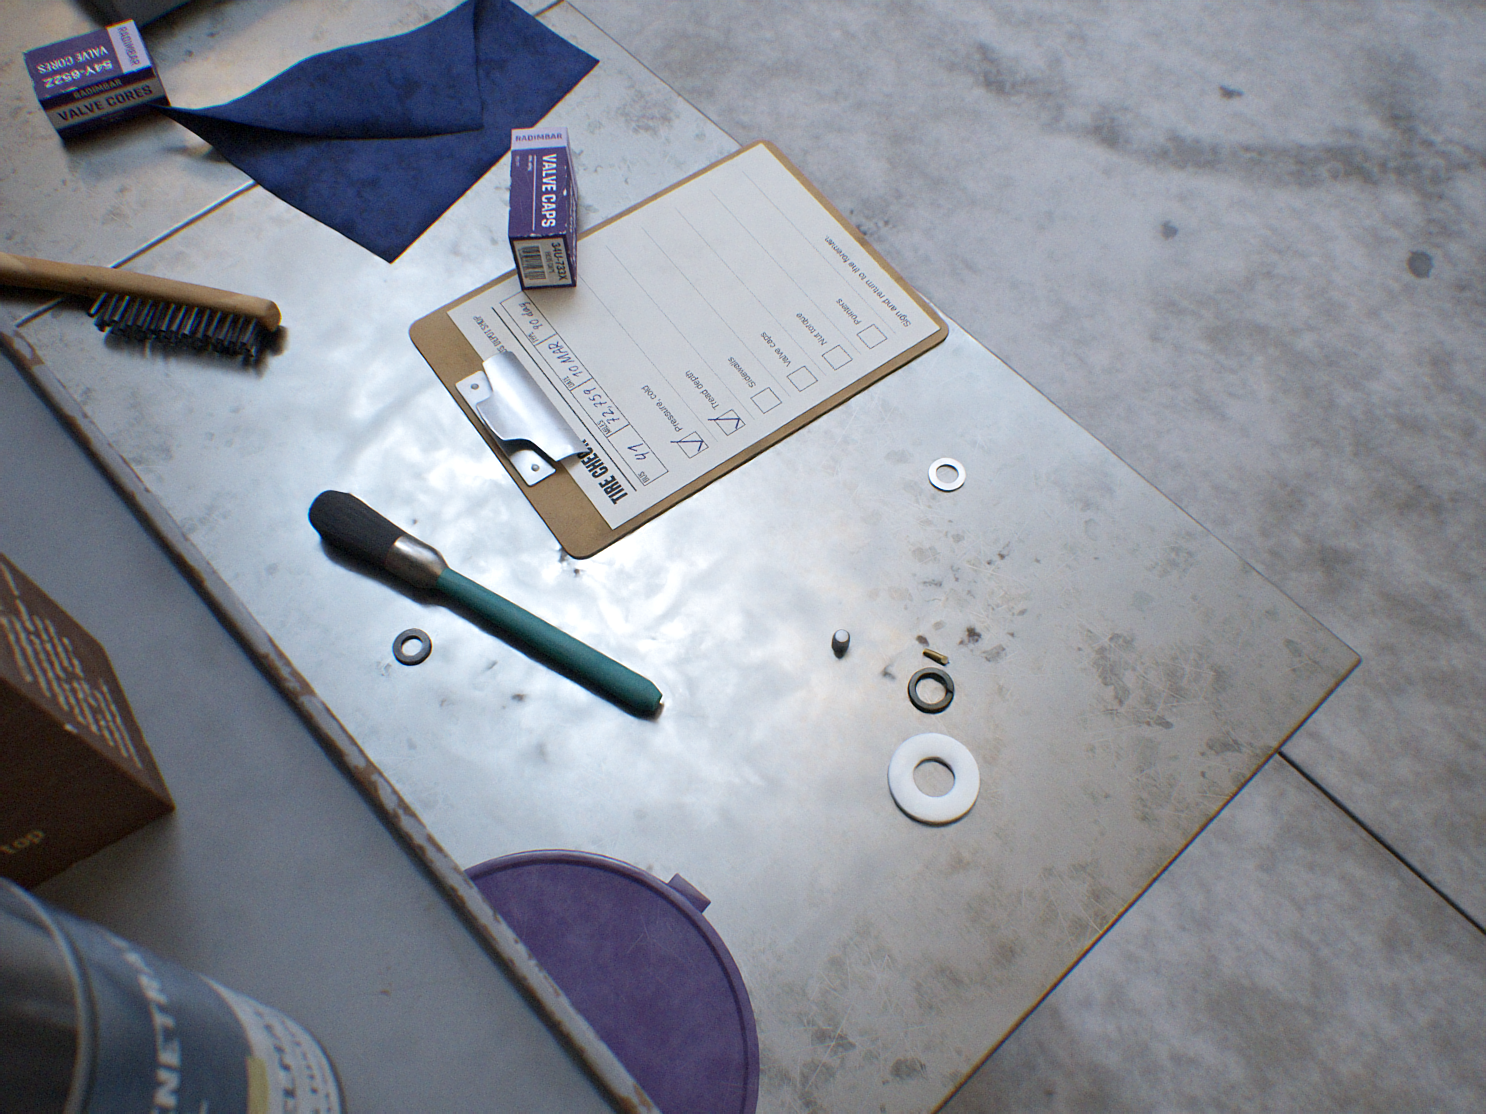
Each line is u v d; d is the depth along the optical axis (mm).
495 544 863
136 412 907
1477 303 2086
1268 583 856
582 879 627
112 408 908
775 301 951
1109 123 2253
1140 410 1988
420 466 890
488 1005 352
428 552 831
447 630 835
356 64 1014
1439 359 2036
